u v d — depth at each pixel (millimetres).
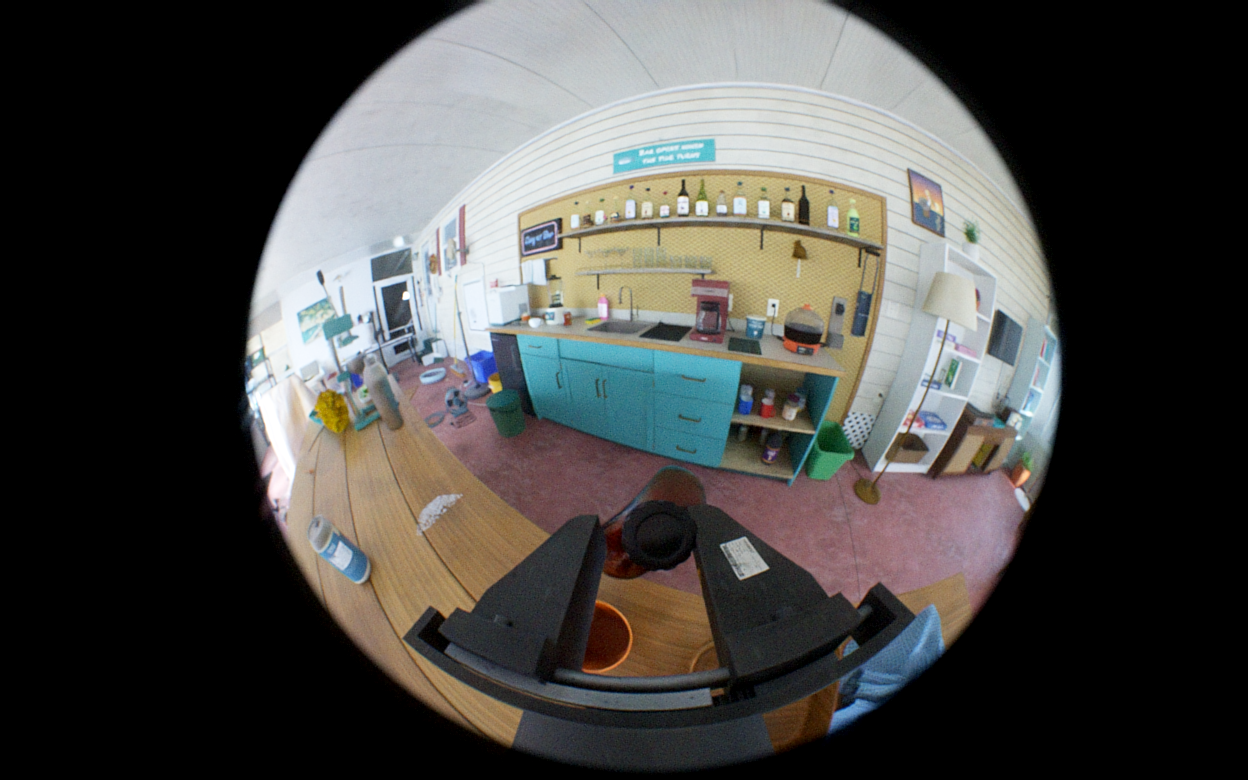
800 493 1183
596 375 1441
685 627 148
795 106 670
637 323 1638
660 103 971
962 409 650
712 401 1215
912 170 467
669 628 148
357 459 235
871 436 1321
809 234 1026
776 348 1149
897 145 438
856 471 1228
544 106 884
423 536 181
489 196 1821
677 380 1239
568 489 1290
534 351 1594
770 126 837
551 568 59
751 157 1006
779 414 1242
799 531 931
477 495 296
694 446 1375
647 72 670
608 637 132
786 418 1161
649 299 1664
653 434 1459
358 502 148
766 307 1378
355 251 1377
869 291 1033
